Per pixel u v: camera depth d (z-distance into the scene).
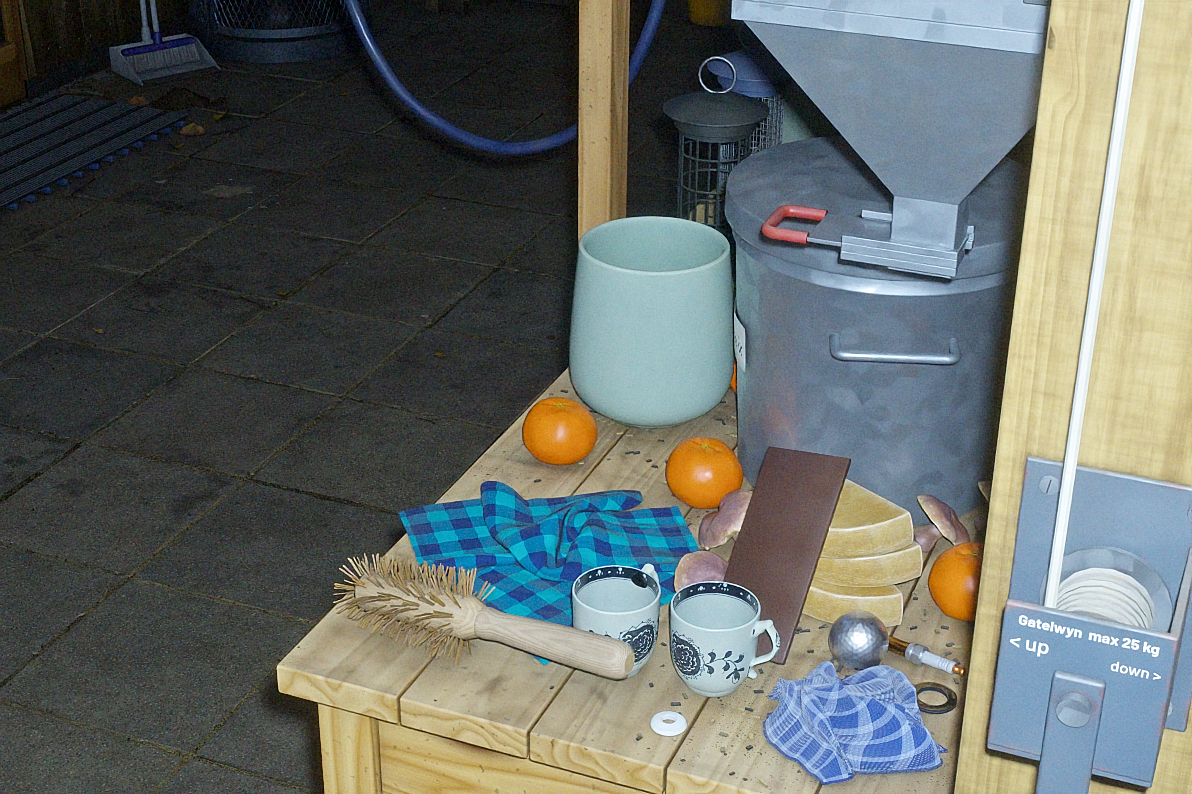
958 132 1.088
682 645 1.257
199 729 2.635
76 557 3.048
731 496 1.446
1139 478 0.819
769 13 1.053
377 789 1.359
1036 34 0.999
